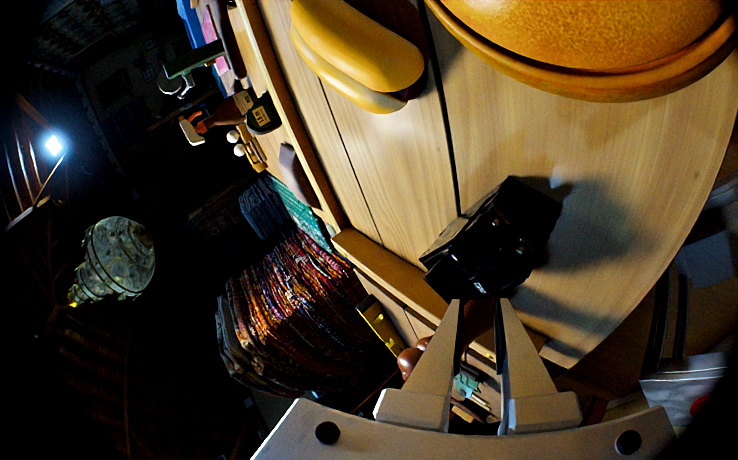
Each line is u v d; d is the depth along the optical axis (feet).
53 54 4.427
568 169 0.382
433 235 0.881
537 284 0.598
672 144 0.205
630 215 0.311
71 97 8.460
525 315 0.716
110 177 12.468
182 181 19.276
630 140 0.264
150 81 14.767
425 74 0.514
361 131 0.846
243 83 2.049
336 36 0.435
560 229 0.459
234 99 1.808
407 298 1.030
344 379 4.961
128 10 8.139
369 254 1.322
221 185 20.918
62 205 6.878
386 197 0.985
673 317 1.861
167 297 14.956
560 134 0.363
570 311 0.539
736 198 0.712
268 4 0.804
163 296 14.529
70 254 6.758
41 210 4.965
